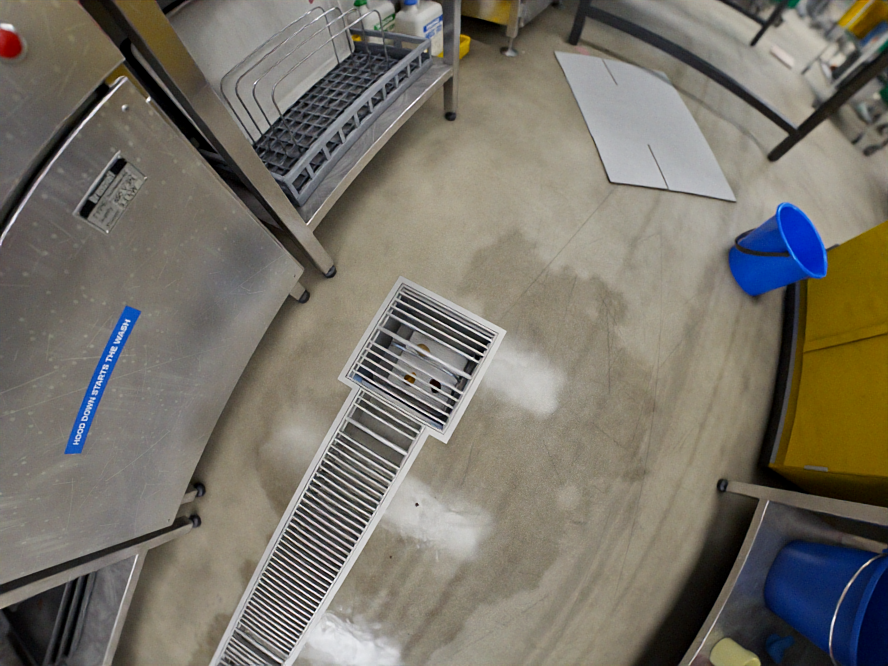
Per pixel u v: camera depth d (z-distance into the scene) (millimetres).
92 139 187
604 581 673
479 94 1054
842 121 1224
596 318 841
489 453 765
